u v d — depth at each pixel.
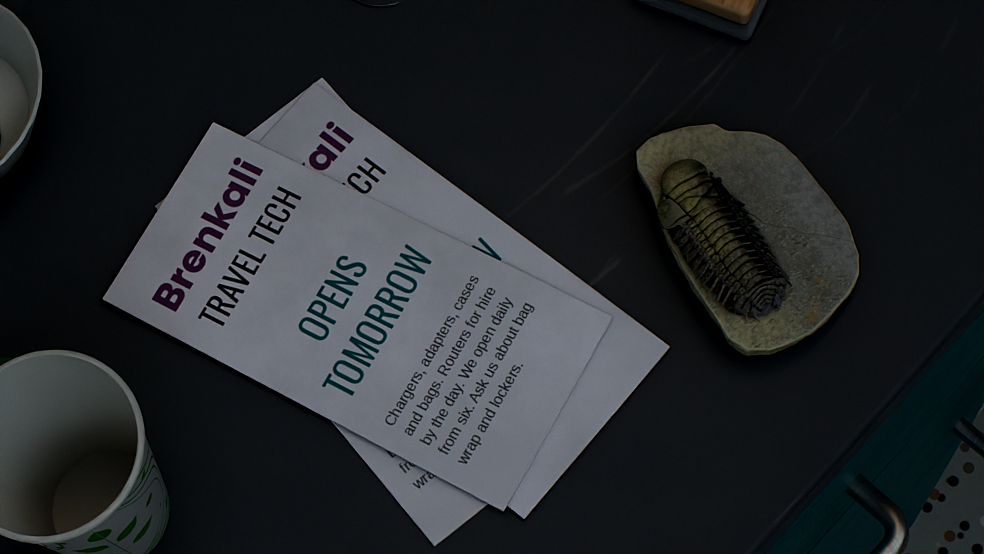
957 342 0.877
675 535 0.836
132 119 0.951
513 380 0.867
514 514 0.854
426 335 0.882
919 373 0.840
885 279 0.850
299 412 0.888
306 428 0.885
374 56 0.935
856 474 0.929
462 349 0.877
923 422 1.021
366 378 0.882
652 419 0.854
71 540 0.793
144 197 0.937
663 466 0.846
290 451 0.884
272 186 0.920
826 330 0.849
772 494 0.832
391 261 0.896
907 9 0.886
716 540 0.831
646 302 0.870
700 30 0.905
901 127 0.870
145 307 0.915
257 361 0.895
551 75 0.913
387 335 0.886
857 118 0.876
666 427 0.851
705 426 0.848
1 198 0.953
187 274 0.915
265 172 0.923
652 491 0.844
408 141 0.918
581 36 0.916
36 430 0.855
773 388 0.846
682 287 0.869
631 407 0.857
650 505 0.842
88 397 0.839
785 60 0.891
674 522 0.838
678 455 0.846
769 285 0.832
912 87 0.874
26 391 0.827
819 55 0.889
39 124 0.961
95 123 0.955
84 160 0.950
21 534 0.781
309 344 0.892
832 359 0.845
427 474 0.866
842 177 0.869
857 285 0.852
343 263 0.901
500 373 0.869
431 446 0.866
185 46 0.958
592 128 0.901
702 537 0.833
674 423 0.851
